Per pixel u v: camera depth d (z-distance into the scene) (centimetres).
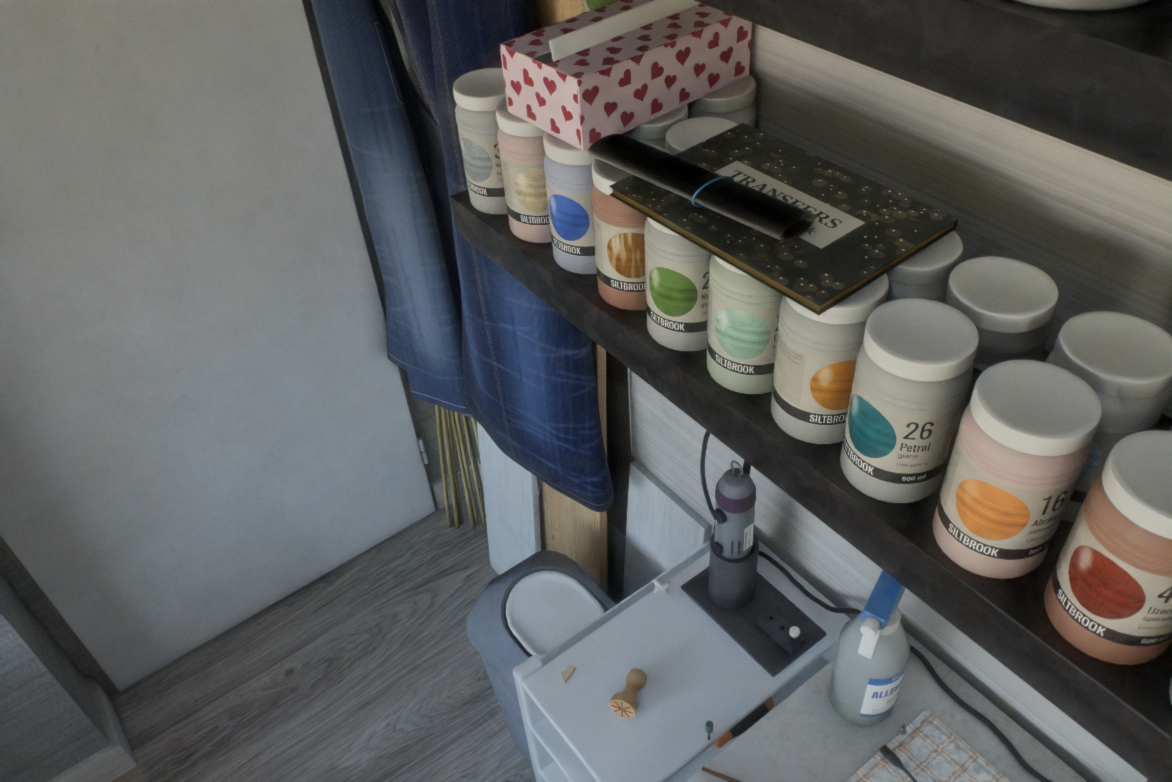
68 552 173.3
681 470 149.0
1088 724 61.1
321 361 186.2
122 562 181.9
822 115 91.2
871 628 90.8
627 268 86.2
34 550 168.8
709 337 79.6
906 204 74.0
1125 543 53.5
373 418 202.6
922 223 71.9
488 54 111.9
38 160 136.4
